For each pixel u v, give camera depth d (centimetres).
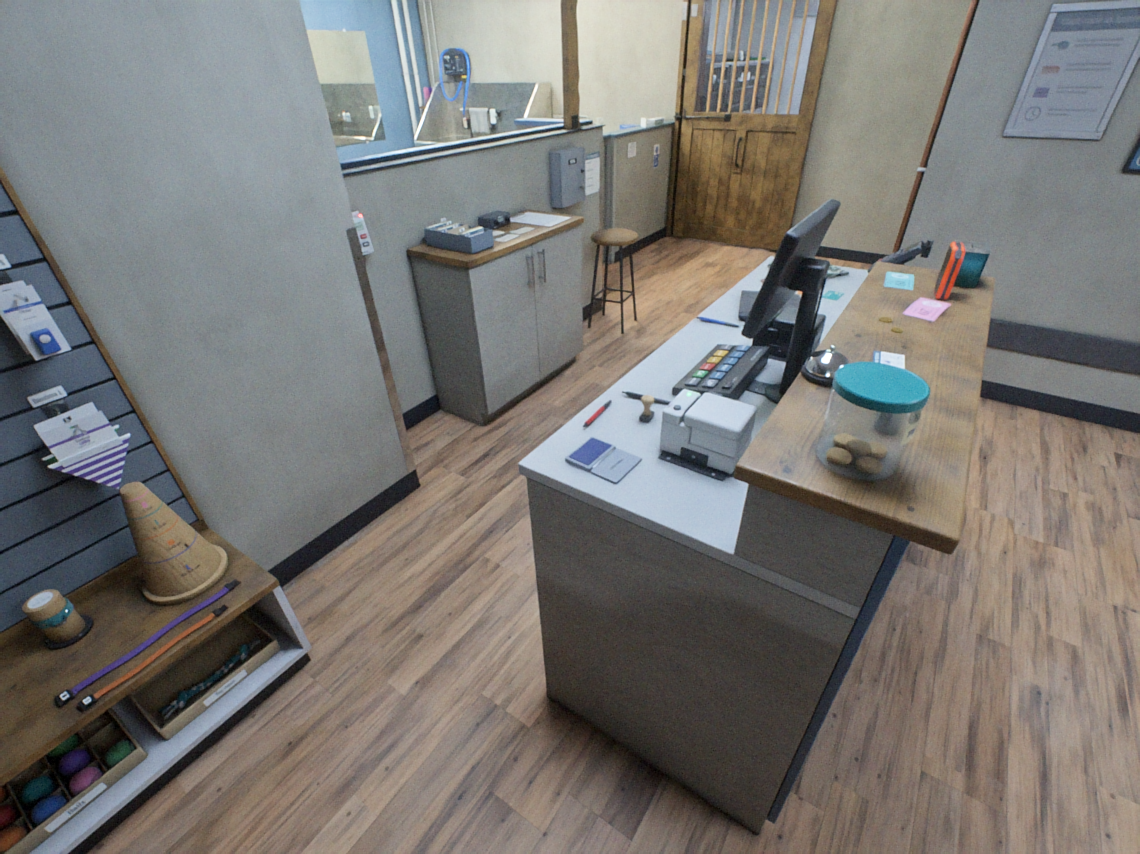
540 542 124.7
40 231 120.6
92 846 136.1
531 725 158.7
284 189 160.6
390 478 233.3
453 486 249.0
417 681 170.8
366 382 207.1
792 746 109.2
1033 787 142.3
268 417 178.7
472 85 629.5
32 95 113.3
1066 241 250.9
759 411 128.8
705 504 102.6
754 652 101.6
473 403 283.6
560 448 118.5
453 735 156.8
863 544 77.0
